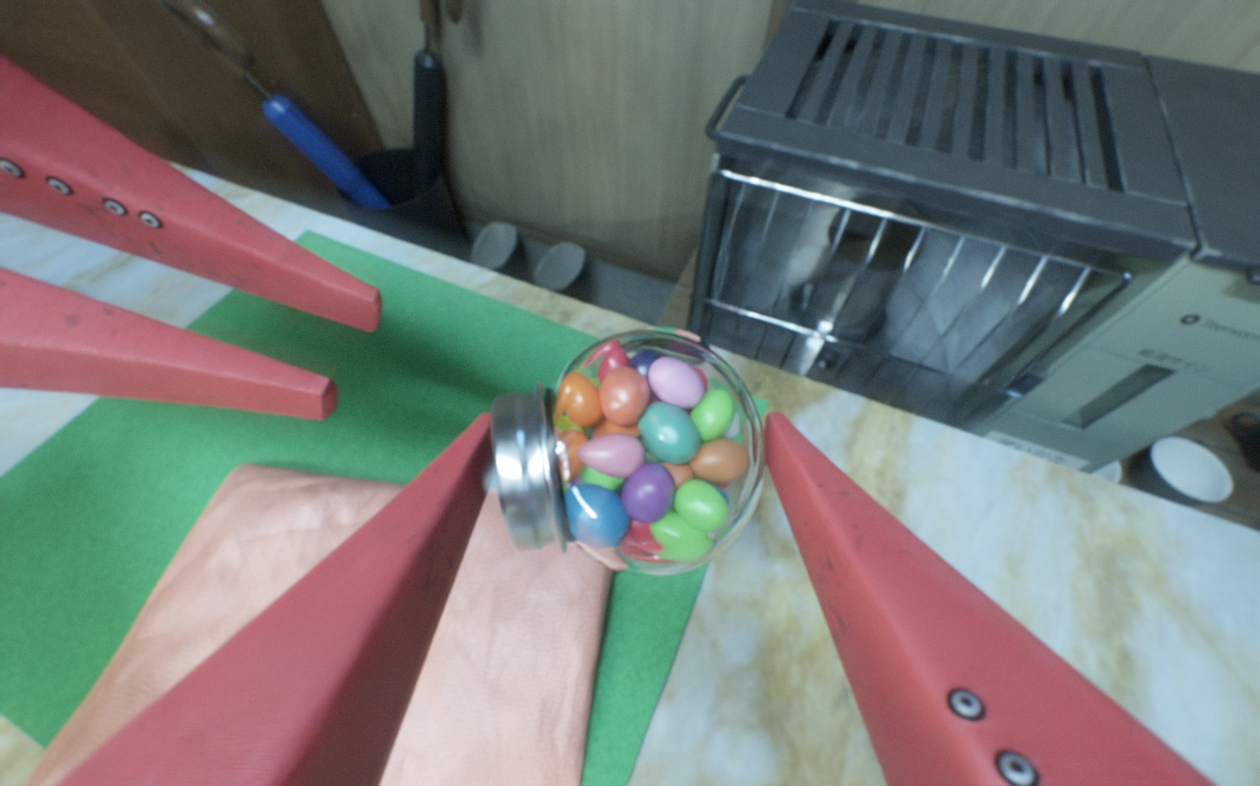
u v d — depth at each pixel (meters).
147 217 0.089
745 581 0.301
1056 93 0.453
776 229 0.717
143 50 0.715
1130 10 0.541
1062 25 0.570
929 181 0.379
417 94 0.909
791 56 0.484
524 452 0.102
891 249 0.554
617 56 0.791
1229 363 0.398
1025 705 0.053
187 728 0.051
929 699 0.055
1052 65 0.482
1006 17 0.583
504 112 0.957
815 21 0.527
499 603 0.275
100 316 0.077
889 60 0.484
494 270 1.075
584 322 0.410
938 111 0.434
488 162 1.073
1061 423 0.514
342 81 1.009
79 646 0.276
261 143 0.905
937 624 0.062
